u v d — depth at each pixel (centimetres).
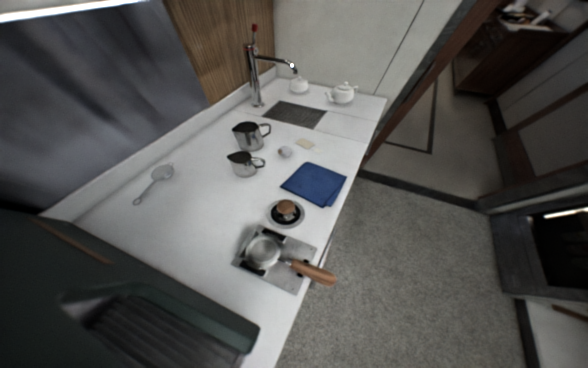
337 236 130.6
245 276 41.7
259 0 71.1
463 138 203.0
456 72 282.9
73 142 42.7
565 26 192.8
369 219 139.4
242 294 39.5
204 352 26.9
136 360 27.6
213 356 26.6
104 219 50.1
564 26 194.1
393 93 91.6
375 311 103.4
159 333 28.1
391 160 179.8
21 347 12.0
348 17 72.9
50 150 39.9
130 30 42.2
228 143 70.6
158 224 49.3
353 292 109.1
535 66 201.4
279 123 79.3
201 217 50.8
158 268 42.5
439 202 149.8
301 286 40.6
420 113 234.1
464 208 146.5
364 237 130.4
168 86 55.9
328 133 75.5
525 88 201.6
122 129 50.4
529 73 207.2
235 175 60.5
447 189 158.3
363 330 98.1
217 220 50.3
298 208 52.3
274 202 54.0
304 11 76.7
